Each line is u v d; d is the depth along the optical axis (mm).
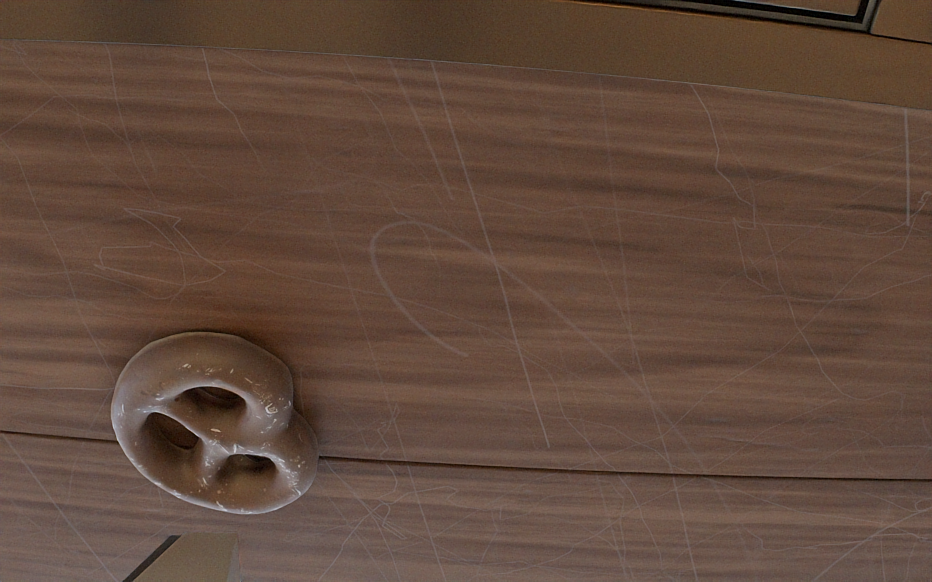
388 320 215
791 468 244
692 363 223
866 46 177
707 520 255
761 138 190
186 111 186
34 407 230
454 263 207
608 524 255
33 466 242
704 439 237
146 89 183
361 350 220
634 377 225
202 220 200
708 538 259
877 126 188
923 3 172
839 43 177
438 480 244
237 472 237
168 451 234
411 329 217
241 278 208
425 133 189
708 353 222
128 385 217
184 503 249
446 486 246
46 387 226
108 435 235
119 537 257
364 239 203
